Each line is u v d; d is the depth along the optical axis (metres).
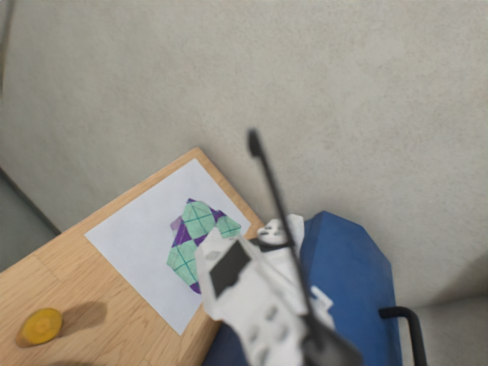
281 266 0.151
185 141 0.509
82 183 0.749
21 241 0.930
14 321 0.208
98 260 0.276
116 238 0.300
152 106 0.502
